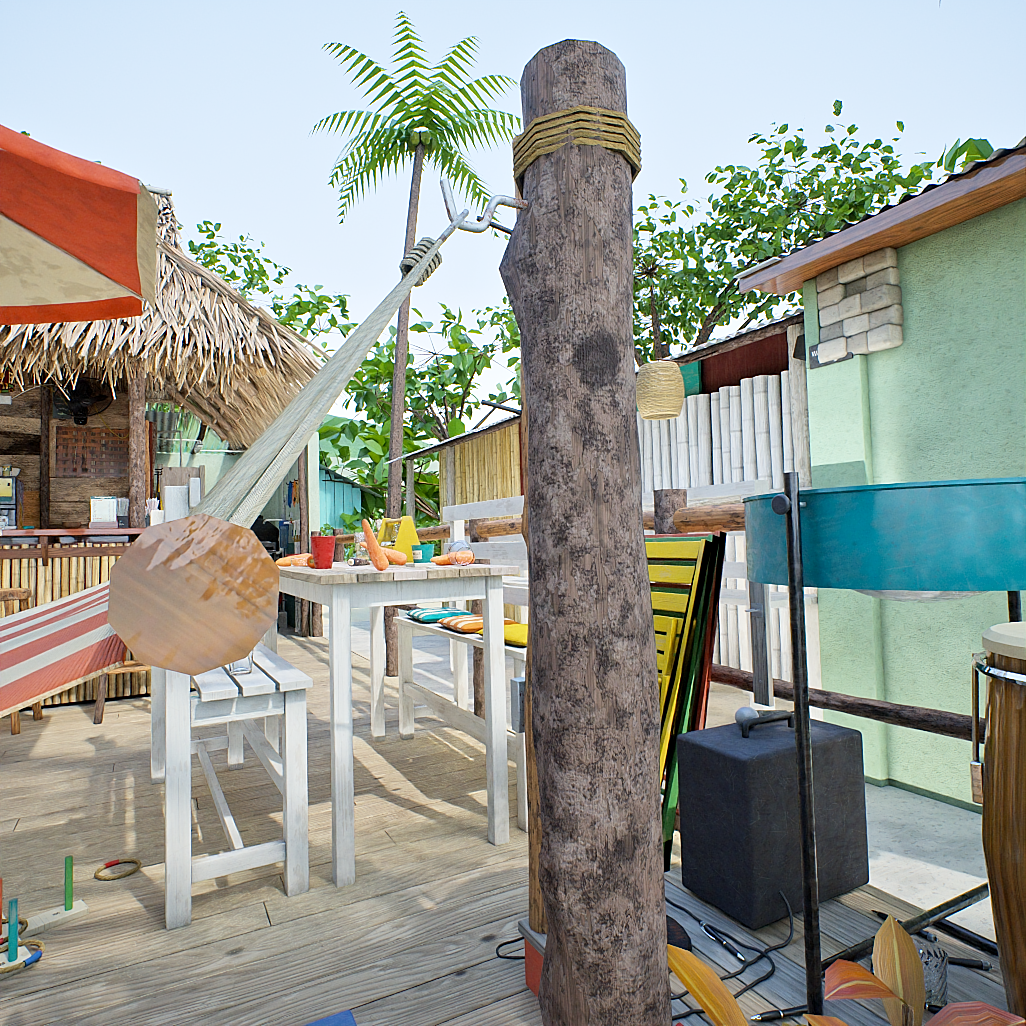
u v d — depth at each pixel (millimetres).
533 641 690
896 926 694
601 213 662
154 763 2901
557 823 647
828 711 2841
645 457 5287
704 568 2043
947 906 1176
